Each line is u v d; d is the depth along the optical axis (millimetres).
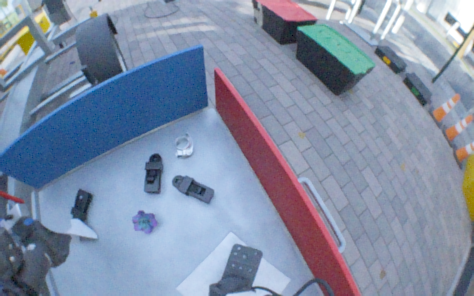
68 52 1671
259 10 1501
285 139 1093
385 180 959
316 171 1001
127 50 1539
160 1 2098
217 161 484
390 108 1242
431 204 841
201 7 1935
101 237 389
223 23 1713
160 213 424
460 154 943
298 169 1008
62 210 412
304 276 353
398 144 1080
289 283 348
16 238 321
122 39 1652
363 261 751
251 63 1399
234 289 238
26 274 134
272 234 402
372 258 751
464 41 664
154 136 518
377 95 1302
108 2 2421
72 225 382
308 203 278
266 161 364
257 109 1190
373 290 657
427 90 1302
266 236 400
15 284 107
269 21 1470
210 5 1962
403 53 1805
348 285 215
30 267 151
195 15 1821
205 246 392
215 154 493
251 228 410
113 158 487
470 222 651
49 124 304
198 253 384
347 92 1291
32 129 280
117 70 842
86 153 446
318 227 263
